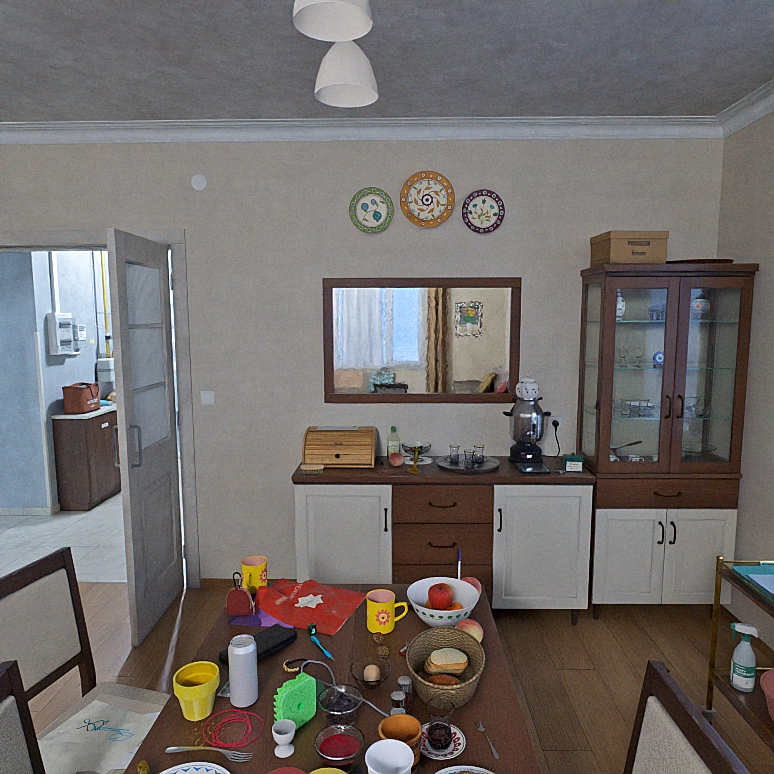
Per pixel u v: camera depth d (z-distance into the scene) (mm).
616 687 2625
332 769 1118
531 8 2032
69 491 5023
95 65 2478
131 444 2875
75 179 3327
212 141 3283
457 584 1837
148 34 2210
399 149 3275
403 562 3079
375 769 1086
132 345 2925
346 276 3366
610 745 2267
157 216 3344
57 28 2158
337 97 1555
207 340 3426
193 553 3574
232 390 3460
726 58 2422
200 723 1316
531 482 3014
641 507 3080
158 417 3253
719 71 2551
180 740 1263
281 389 3454
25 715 1253
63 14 2059
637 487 3067
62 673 1800
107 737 1652
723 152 3240
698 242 3306
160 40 2258
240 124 3198
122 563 3972
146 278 3094
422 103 2936
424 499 3035
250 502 3542
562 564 3065
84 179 3327
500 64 2483
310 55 2394
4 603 1631
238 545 3577
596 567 3125
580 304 3361
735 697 2172
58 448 4979
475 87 2732
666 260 3322
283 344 3421
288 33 2208
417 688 1392
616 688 2618
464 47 2326
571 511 3029
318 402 3459
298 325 3406
